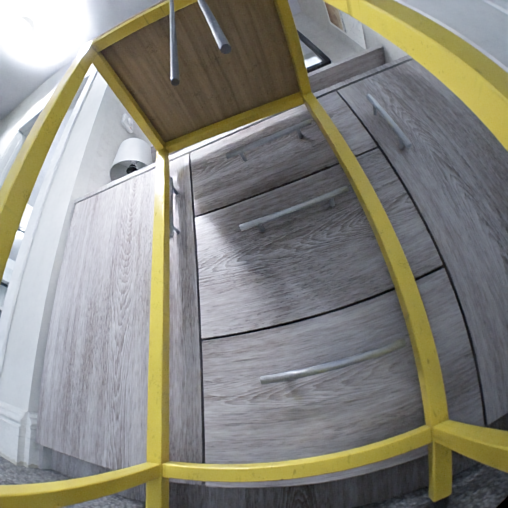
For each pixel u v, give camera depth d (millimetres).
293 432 259
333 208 436
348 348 295
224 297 455
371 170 429
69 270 722
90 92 1565
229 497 250
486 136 296
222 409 332
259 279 440
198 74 556
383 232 315
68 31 2572
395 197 375
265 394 317
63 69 2742
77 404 449
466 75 85
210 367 387
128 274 604
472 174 294
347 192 408
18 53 2704
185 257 552
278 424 277
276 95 585
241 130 691
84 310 605
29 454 392
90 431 395
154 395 327
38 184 3254
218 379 368
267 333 377
